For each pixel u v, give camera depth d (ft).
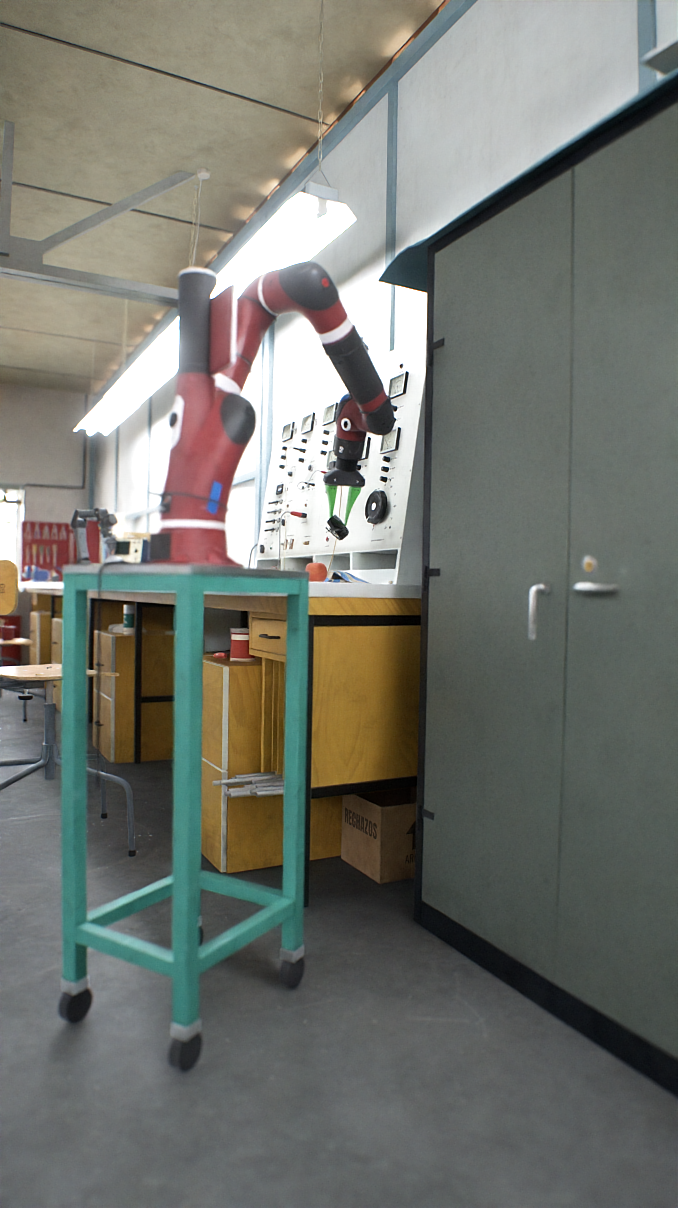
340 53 9.433
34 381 25.316
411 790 8.654
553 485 5.236
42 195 13.075
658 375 4.463
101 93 10.261
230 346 4.861
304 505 10.212
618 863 4.702
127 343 21.257
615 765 4.737
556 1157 3.807
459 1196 3.544
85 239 14.806
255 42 9.249
